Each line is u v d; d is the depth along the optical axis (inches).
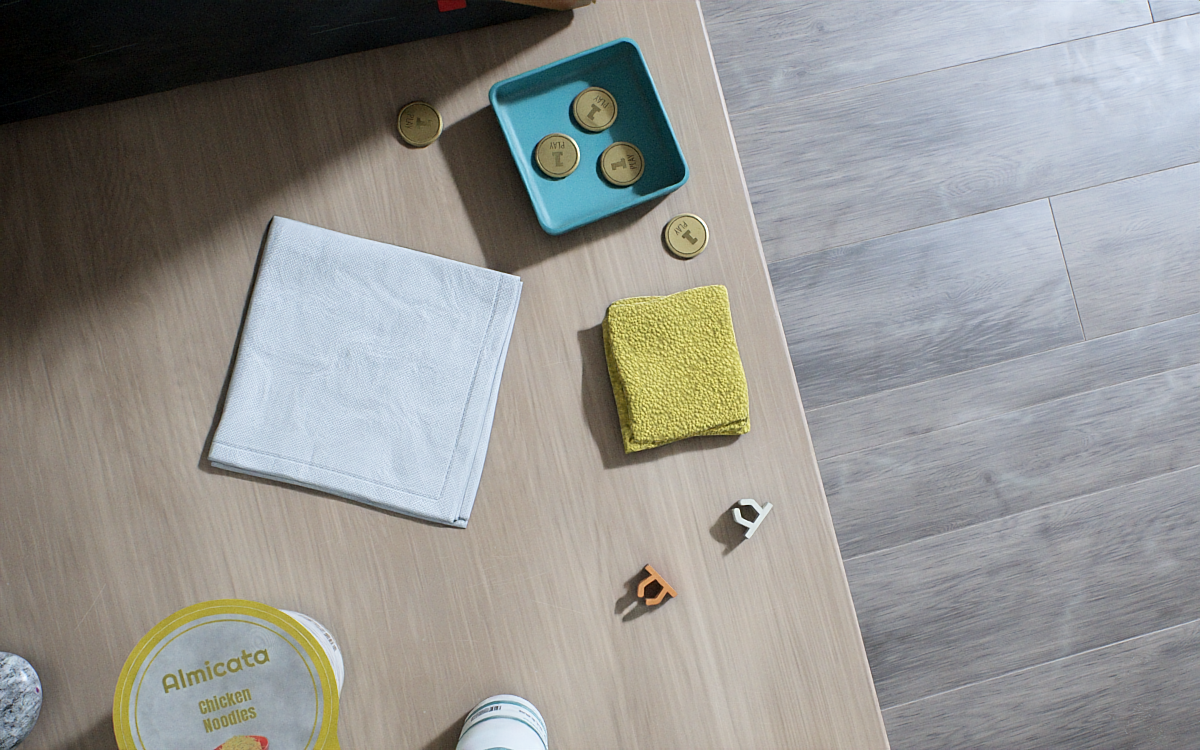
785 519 24.61
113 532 23.08
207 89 23.66
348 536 23.59
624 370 23.83
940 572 57.40
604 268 24.41
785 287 57.15
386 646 23.58
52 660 22.85
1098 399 58.71
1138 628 58.43
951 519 57.58
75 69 21.45
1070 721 57.82
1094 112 59.36
